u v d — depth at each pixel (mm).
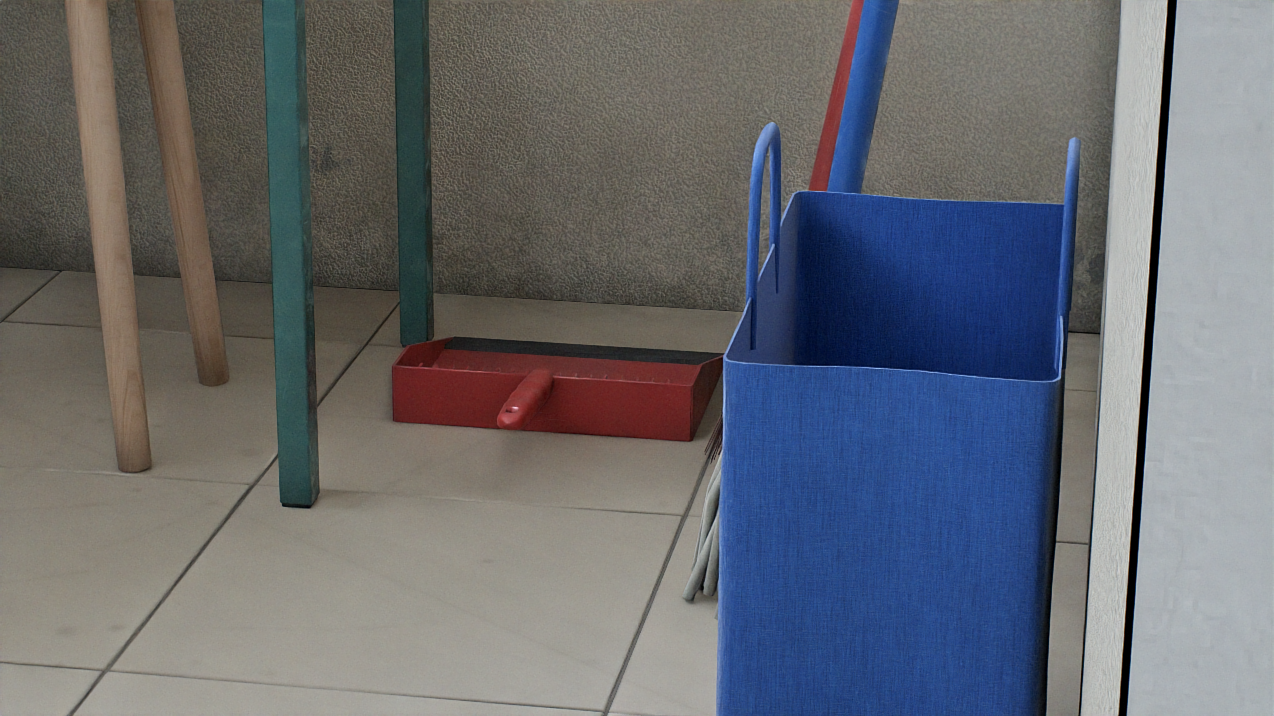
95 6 2136
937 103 2517
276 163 2071
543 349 2484
